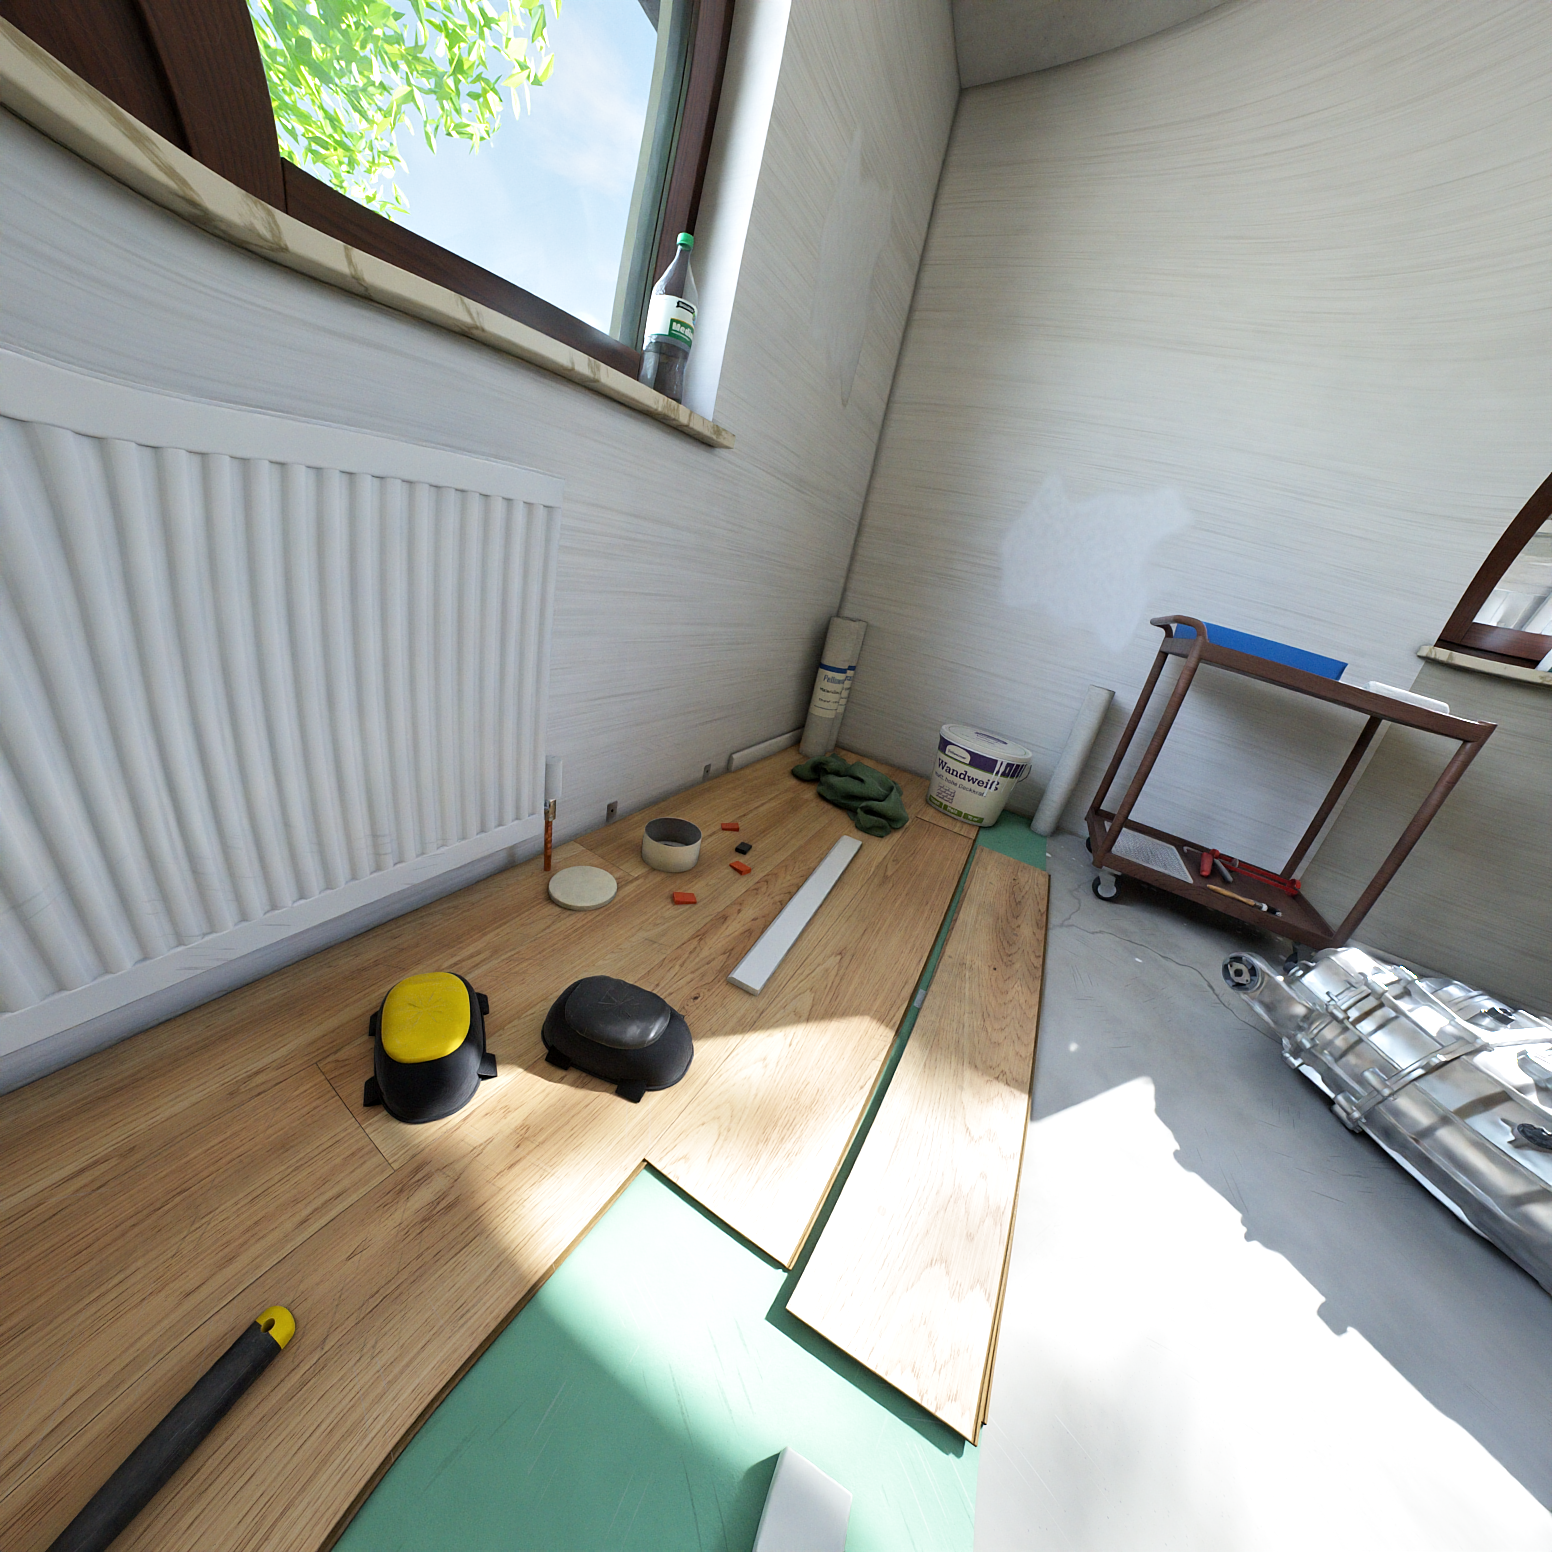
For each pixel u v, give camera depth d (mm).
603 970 801
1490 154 923
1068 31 1117
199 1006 566
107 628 344
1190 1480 352
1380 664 1204
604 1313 407
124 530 332
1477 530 1036
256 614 444
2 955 342
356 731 577
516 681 758
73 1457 277
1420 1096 598
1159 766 1575
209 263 361
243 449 381
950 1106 675
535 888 949
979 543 1694
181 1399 284
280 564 449
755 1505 308
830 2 793
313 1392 308
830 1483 313
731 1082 663
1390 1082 624
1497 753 1106
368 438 468
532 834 890
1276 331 1135
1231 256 1135
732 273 924
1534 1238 510
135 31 369
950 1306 446
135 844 408
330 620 506
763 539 1367
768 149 831
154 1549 259
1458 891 1204
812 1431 352
